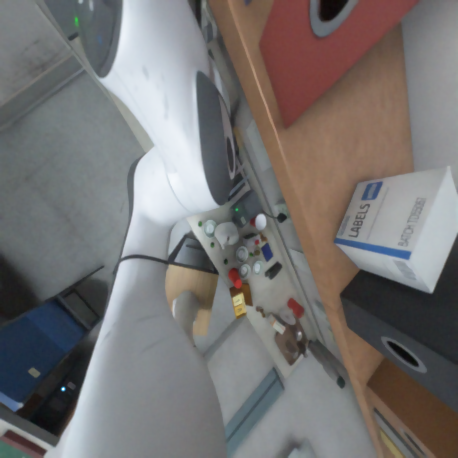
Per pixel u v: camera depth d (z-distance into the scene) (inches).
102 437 2.05
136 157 49.69
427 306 4.98
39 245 44.93
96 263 50.69
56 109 41.44
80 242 48.27
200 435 2.48
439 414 7.45
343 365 34.86
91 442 2.03
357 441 26.58
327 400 32.83
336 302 7.31
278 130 4.84
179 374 3.12
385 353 6.17
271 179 21.50
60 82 40.46
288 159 5.13
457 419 7.06
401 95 6.53
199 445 2.37
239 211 23.65
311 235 6.05
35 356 26.68
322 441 29.31
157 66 2.76
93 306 52.42
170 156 3.92
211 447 2.51
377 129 6.36
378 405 9.64
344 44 2.65
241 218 23.95
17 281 44.51
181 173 4.19
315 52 3.10
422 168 7.60
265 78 4.43
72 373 40.51
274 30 3.60
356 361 8.91
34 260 45.09
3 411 25.86
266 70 4.40
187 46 3.27
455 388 4.14
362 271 7.36
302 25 3.05
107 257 51.50
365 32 2.36
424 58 5.93
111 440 2.02
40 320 33.09
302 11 2.93
